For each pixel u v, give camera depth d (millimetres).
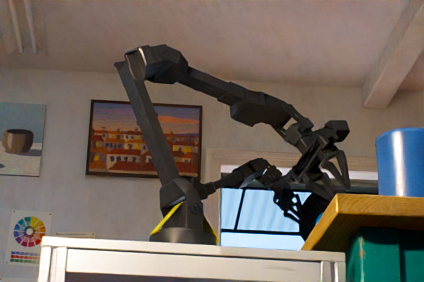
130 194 5043
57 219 4951
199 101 5294
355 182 5358
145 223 4989
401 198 1453
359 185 5353
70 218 4960
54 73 5275
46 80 5254
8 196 4974
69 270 1433
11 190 4988
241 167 2665
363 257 1473
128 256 1454
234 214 6352
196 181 2456
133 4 4612
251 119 1917
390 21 4721
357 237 1499
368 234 1488
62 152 5098
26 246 4875
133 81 1763
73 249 1448
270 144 5234
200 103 5290
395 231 1495
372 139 5306
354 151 5267
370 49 4996
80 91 5248
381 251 1479
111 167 5060
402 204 1449
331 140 1853
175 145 5145
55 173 5048
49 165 5062
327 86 5409
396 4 4569
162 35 4895
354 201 1444
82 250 1448
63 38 4944
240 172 2630
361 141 5295
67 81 5264
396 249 1483
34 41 4801
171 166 1740
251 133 5249
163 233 1674
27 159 5041
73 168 5069
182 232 1665
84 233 4932
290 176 2699
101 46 5018
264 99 1904
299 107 5340
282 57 5098
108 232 4950
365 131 5322
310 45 4967
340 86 5415
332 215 1462
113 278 1465
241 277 1465
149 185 5073
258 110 1899
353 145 5281
